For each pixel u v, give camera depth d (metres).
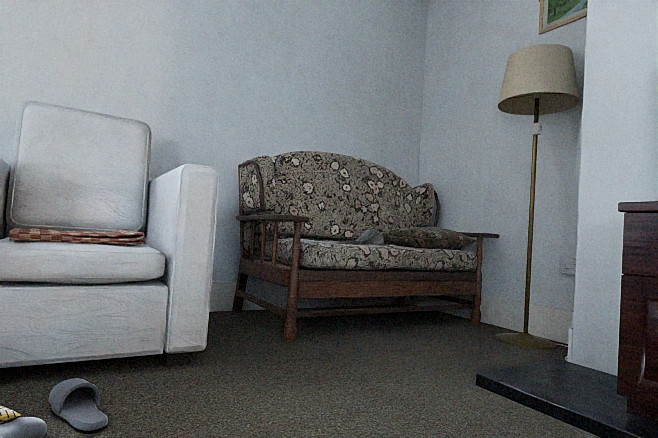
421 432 1.027
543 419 1.156
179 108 2.234
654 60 1.464
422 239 2.253
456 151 2.852
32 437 0.814
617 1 1.583
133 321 1.292
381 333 2.067
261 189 2.108
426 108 3.135
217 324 2.020
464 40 2.869
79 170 1.679
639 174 1.476
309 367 1.467
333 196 2.505
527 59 2.038
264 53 2.492
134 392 1.150
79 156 1.686
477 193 2.674
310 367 1.467
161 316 1.335
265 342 1.755
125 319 1.280
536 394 1.236
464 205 2.756
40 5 1.909
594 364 1.551
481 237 2.425
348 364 1.531
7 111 1.847
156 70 2.173
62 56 1.955
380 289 2.031
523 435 1.049
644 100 1.480
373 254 1.976
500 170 2.542
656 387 1.053
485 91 2.684
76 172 1.672
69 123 1.678
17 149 1.598
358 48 2.858
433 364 1.604
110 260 1.244
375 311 2.024
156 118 2.174
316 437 0.966
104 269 1.236
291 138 2.589
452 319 2.578
